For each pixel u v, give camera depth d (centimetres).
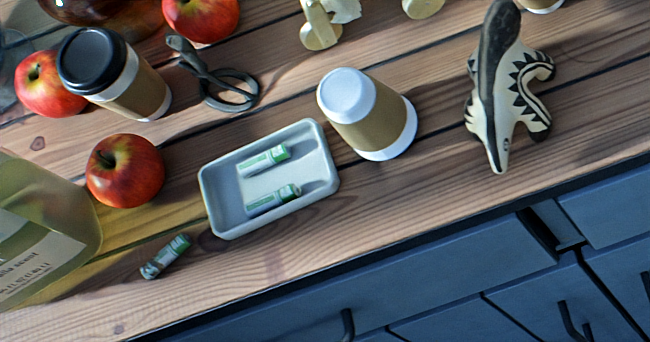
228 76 105.8
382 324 114.1
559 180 95.5
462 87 100.5
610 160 95.1
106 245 102.0
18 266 96.1
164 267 99.3
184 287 98.8
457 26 103.0
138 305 99.1
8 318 101.3
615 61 98.4
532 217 106.3
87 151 106.2
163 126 105.4
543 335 136.6
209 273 98.8
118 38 97.9
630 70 97.8
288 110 103.3
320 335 111.4
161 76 107.6
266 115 103.6
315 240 97.9
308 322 106.9
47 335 99.8
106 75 96.2
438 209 96.7
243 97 104.8
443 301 113.3
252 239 99.2
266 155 99.9
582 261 118.1
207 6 102.6
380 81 102.5
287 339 109.5
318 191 97.4
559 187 96.2
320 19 100.0
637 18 99.5
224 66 106.5
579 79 98.8
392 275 102.2
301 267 97.3
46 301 101.1
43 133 107.9
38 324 100.4
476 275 109.1
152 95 102.4
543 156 96.5
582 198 99.0
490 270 109.0
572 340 143.0
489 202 96.0
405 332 118.9
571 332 124.7
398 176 98.6
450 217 96.2
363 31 104.8
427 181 97.9
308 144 101.1
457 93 100.4
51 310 100.7
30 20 113.4
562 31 100.6
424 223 96.5
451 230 97.6
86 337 99.0
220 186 101.4
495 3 93.3
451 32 102.9
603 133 96.2
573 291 123.7
